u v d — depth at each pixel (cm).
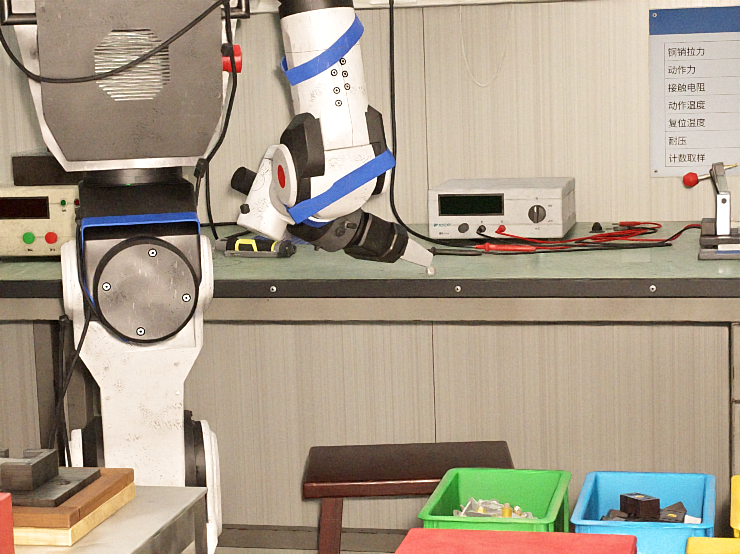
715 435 306.5
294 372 322.9
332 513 258.5
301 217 196.0
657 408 308.2
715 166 261.3
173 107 178.7
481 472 116.9
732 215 300.0
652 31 297.9
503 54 303.2
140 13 174.3
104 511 110.9
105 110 177.4
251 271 251.3
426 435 318.8
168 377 204.6
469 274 239.5
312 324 320.6
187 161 187.5
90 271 178.5
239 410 326.6
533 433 314.1
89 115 177.3
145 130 179.1
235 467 328.5
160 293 175.2
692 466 308.3
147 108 178.2
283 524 328.0
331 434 323.1
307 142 191.0
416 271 244.8
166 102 178.4
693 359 305.4
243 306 247.7
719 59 296.0
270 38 314.2
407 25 308.0
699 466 308.0
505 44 302.8
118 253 173.9
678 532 102.5
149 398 205.8
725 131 297.6
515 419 314.5
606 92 301.7
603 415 310.6
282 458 326.0
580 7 300.6
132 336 175.1
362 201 199.0
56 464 113.2
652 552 103.0
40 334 325.8
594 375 309.9
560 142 304.9
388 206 313.9
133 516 111.9
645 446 309.7
